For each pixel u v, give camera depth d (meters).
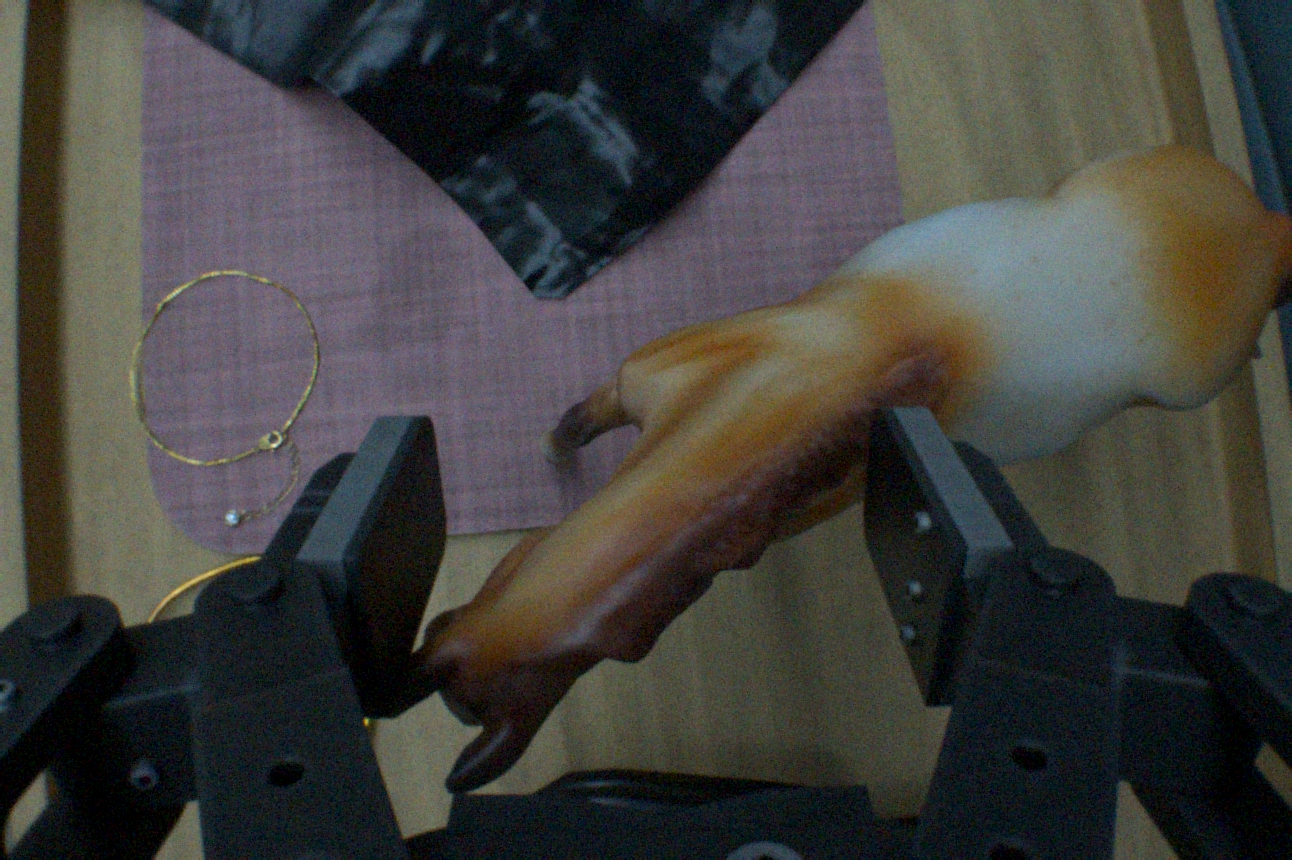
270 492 0.256
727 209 0.272
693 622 0.264
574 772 0.252
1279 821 0.081
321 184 0.265
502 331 0.265
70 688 0.073
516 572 0.116
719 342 0.153
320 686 0.067
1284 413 0.259
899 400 0.136
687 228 0.271
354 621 0.096
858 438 0.129
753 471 0.118
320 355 0.261
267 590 0.083
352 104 0.235
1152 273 0.147
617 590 0.108
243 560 0.255
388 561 0.104
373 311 0.263
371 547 0.098
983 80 0.285
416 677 0.108
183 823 0.249
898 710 0.265
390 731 0.255
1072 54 0.288
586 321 0.267
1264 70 0.643
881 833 0.062
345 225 0.265
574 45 0.250
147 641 0.086
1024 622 0.080
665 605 0.110
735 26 0.272
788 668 0.264
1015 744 0.061
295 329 0.261
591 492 0.262
